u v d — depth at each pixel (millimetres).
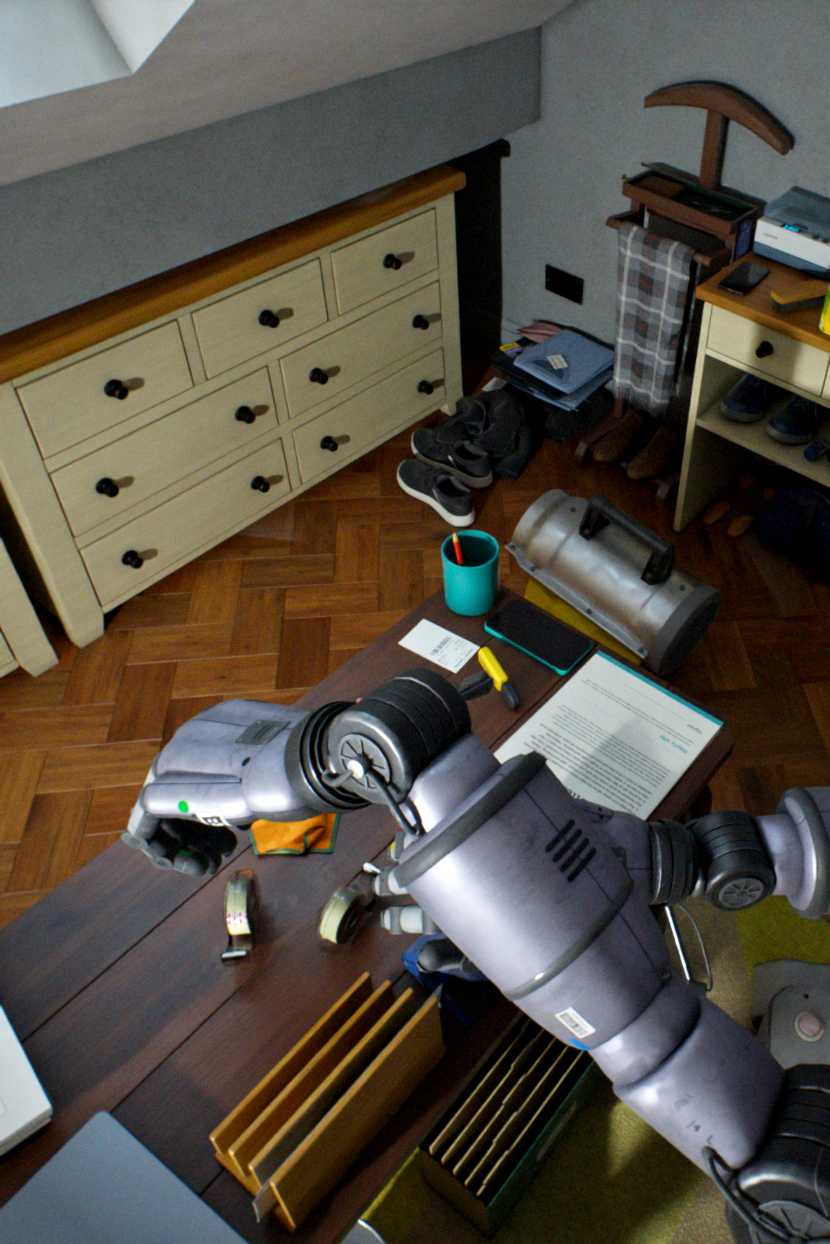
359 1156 976
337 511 2861
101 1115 964
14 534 2293
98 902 1134
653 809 1281
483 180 3208
